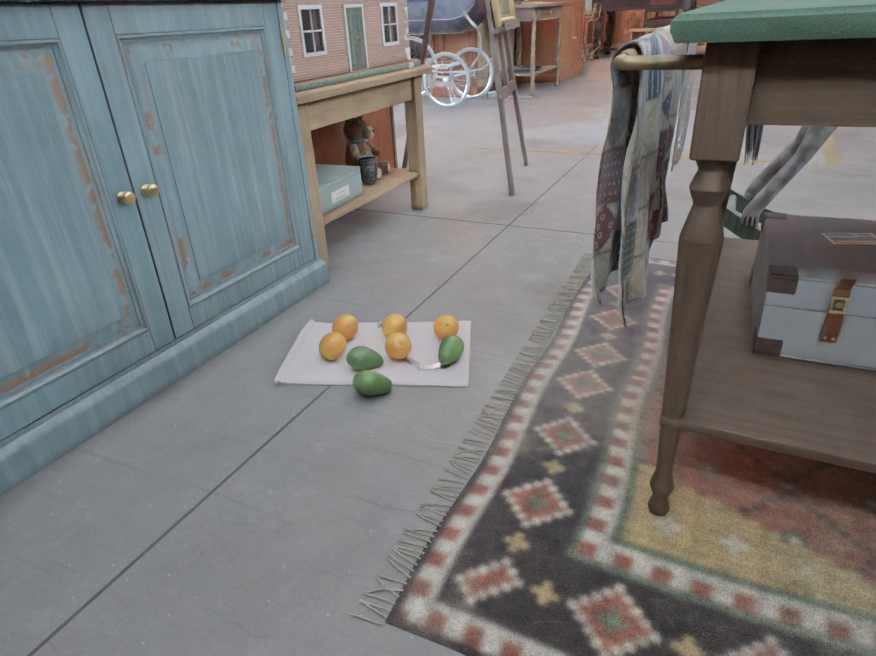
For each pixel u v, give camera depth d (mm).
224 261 1524
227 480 1119
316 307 1759
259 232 1621
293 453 1178
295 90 1729
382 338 1566
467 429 1221
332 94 1837
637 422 1211
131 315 1315
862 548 921
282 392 1370
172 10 1280
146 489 1108
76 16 1107
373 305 1755
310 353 1498
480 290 1815
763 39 624
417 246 2175
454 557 936
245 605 881
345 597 885
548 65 6324
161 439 1237
